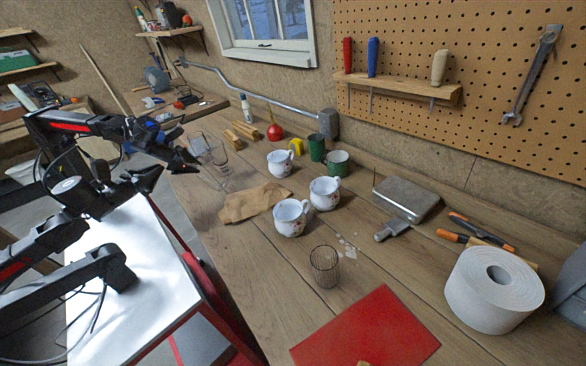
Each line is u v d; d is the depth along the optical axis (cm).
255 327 51.3
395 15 55.2
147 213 91.8
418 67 57.0
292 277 59.3
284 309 53.4
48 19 261.4
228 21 134.5
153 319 58.4
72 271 56.0
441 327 46.3
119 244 80.6
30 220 247.2
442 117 58.3
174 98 207.9
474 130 54.1
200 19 149.2
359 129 86.4
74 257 78.9
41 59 269.9
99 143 296.6
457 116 55.5
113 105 327.9
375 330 47.4
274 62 102.9
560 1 35.8
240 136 129.2
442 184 69.2
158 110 186.2
